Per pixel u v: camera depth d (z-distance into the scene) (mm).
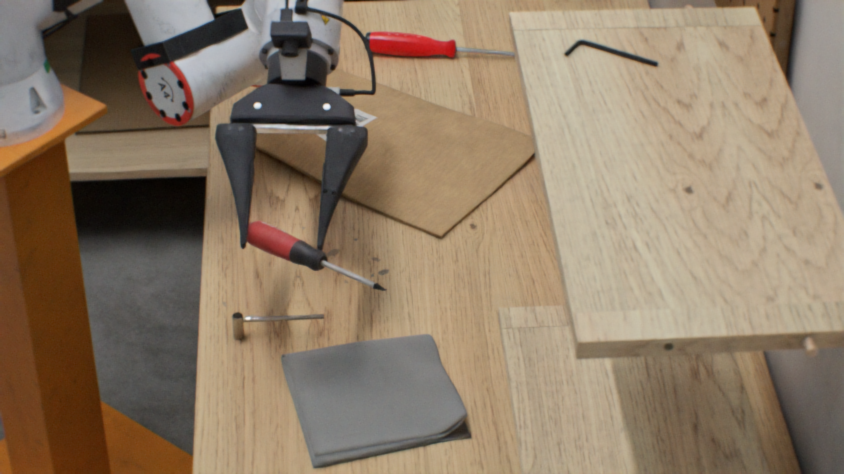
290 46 1706
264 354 1771
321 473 1640
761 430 1685
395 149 2023
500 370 1754
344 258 1894
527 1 2325
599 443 1571
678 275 1240
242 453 1660
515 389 1627
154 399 2848
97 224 3216
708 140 1373
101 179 3008
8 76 2069
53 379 2352
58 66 3263
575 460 1554
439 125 2070
